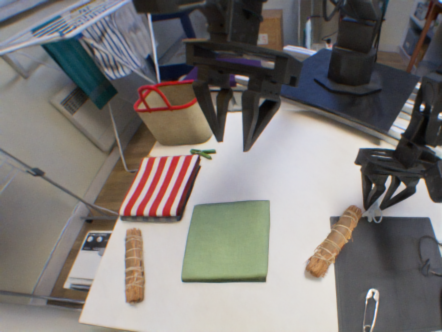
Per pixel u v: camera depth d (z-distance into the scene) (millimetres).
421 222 373
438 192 207
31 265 969
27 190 936
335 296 320
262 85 179
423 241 356
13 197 875
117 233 373
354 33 407
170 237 367
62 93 1009
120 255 352
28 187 940
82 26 652
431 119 211
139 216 375
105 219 1292
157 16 1381
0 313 388
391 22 2112
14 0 800
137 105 393
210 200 400
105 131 1334
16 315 393
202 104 219
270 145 463
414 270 333
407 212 383
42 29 701
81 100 1148
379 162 256
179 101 472
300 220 377
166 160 412
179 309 312
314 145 461
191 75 1245
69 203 1181
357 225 371
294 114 516
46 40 612
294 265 342
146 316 306
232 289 326
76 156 1202
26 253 944
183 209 389
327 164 435
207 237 355
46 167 1023
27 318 369
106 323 299
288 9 2061
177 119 403
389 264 339
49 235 1064
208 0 117
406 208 387
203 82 199
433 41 1676
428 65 1797
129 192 381
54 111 1029
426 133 225
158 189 385
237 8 144
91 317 303
